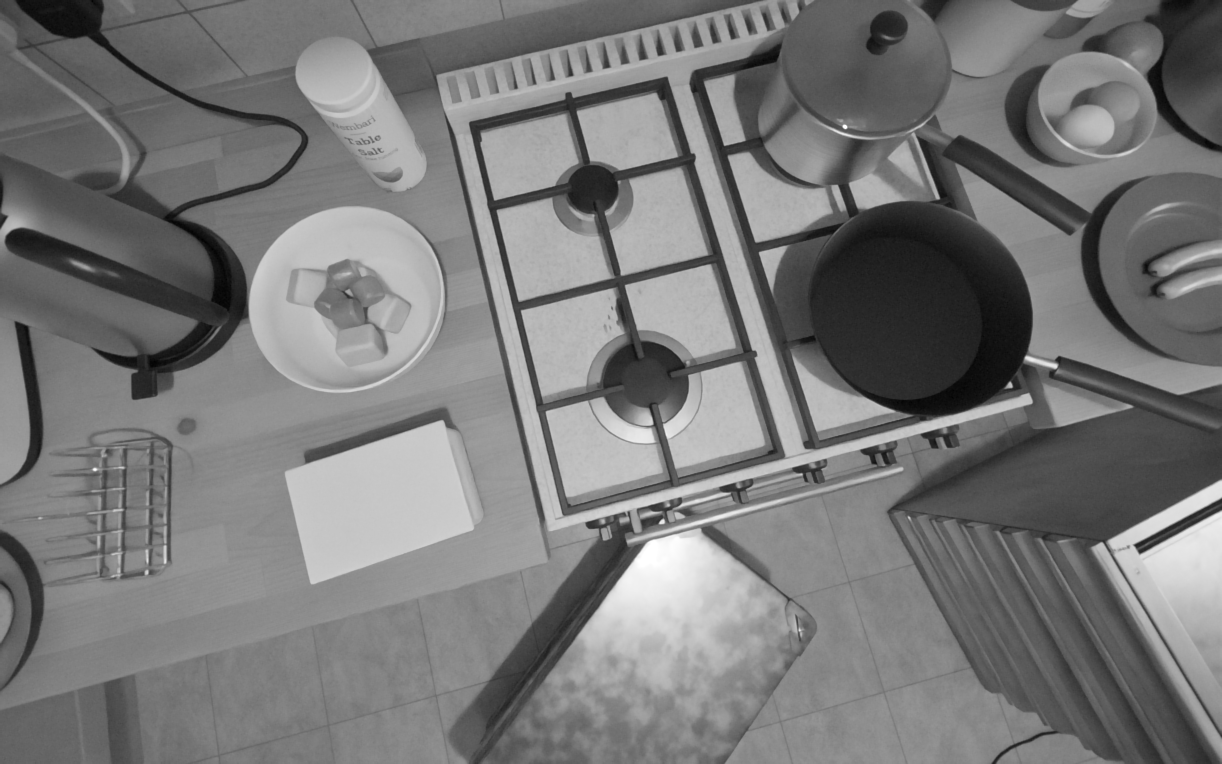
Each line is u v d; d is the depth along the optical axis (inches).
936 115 24.05
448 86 22.89
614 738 40.10
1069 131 21.93
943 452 57.21
